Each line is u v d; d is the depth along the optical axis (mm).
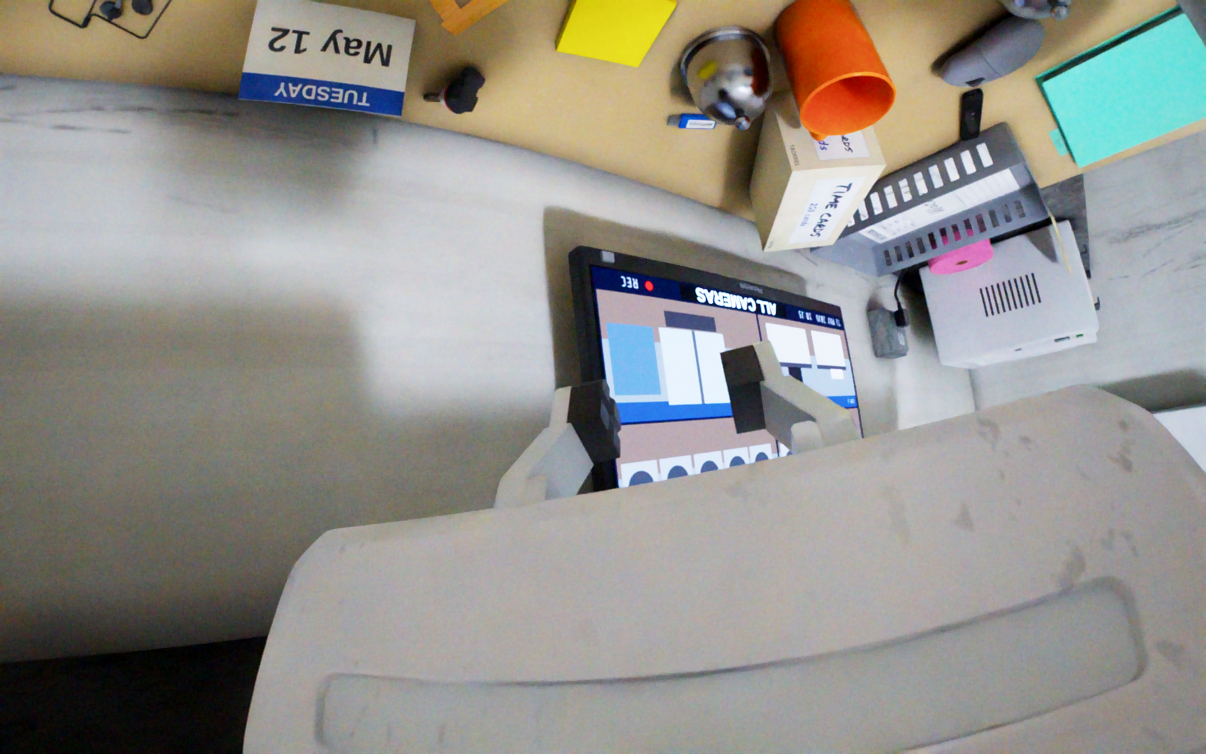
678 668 65
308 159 355
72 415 226
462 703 72
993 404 1430
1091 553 52
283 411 322
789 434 114
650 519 86
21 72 196
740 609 69
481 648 77
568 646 73
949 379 1300
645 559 80
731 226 702
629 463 414
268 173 333
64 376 225
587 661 70
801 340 620
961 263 905
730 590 71
